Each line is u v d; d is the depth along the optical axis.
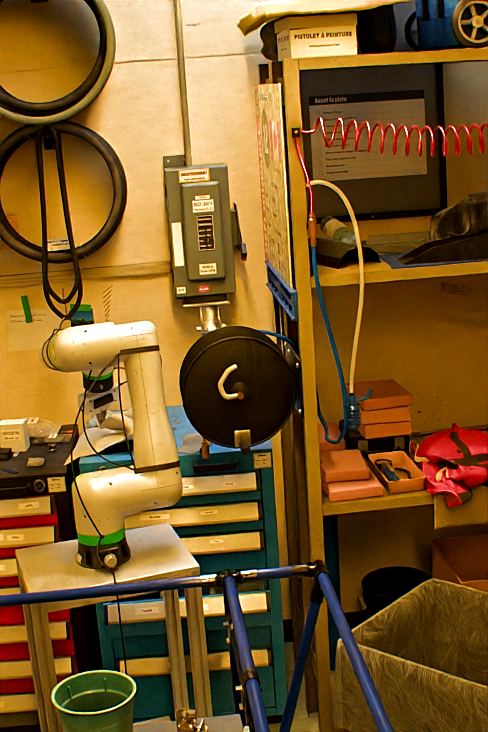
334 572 3.866
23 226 3.929
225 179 3.829
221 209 3.844
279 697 3.800
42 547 3.244
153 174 3.935
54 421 4.112
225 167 3.819
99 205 3.941
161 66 3.848
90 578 3.015
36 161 3.880
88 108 3.856
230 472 3.589
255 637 3.740
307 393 3.300
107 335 3.070
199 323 4.082
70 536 3.623
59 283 3.992
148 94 3.866
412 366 4.210
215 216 3.834
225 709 3.802
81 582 2.994
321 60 3.073
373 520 4.345
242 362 3.277
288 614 4.403
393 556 4.392
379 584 4.107
